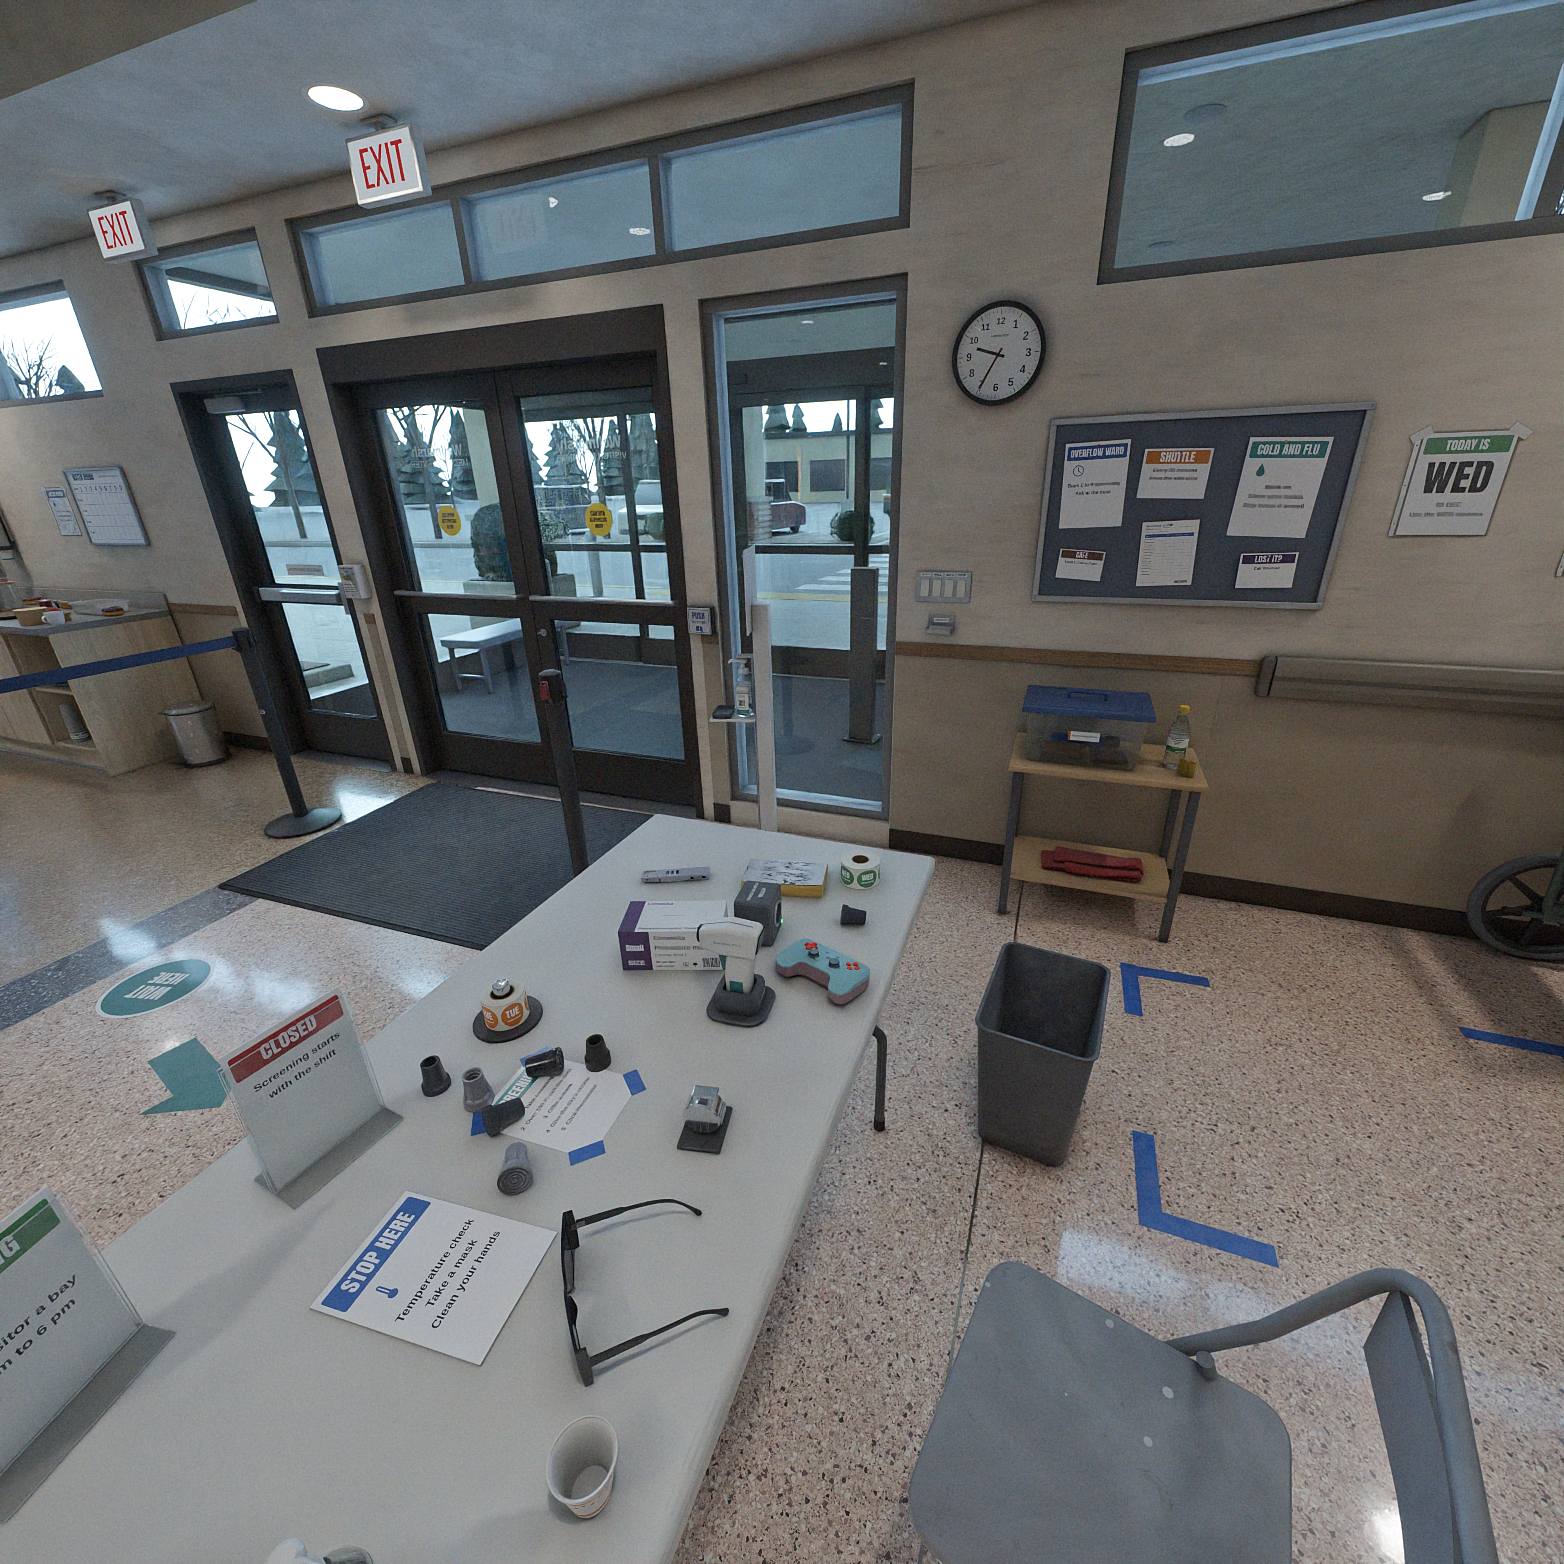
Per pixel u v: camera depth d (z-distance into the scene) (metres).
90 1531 0.598
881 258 2.373
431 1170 0.908
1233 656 2.435
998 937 2.565
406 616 3.885
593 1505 0.584
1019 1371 0.930
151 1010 2.310
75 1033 2.219
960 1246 1.535
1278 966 2.376
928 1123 1.830
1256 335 2.102
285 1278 0.787
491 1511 0.603
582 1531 0.590
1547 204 1.821
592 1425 0.617
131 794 4.019
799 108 2.321
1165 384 2.223
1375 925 2.576
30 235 3.534
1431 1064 1.970
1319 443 2.128
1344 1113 1.827
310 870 3.135
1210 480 2.264
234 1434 0.657
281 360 3.429
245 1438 0.654
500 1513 0.602
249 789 4.045
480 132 2.640
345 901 2.888
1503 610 2.132
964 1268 1.491
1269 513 2.239
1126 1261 1.497
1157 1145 1.754
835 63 2.223
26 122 2.487
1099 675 2.613
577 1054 1.089
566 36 2.095
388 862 3.186
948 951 2.496
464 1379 0.693
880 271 2.388
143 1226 0.848
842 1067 1.051
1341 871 2.564
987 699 2.797
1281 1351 1.337
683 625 3.167
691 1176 0.891
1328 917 2.629
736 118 2.381
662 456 3.009
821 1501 1.156
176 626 4.505
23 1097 1.985
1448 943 2.468
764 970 1.266
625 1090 1.021
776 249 2.477
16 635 4.175
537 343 2.920
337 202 3.013
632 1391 0.681
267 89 2.326
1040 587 2.565
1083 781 2.781
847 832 3.265
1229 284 2.081
